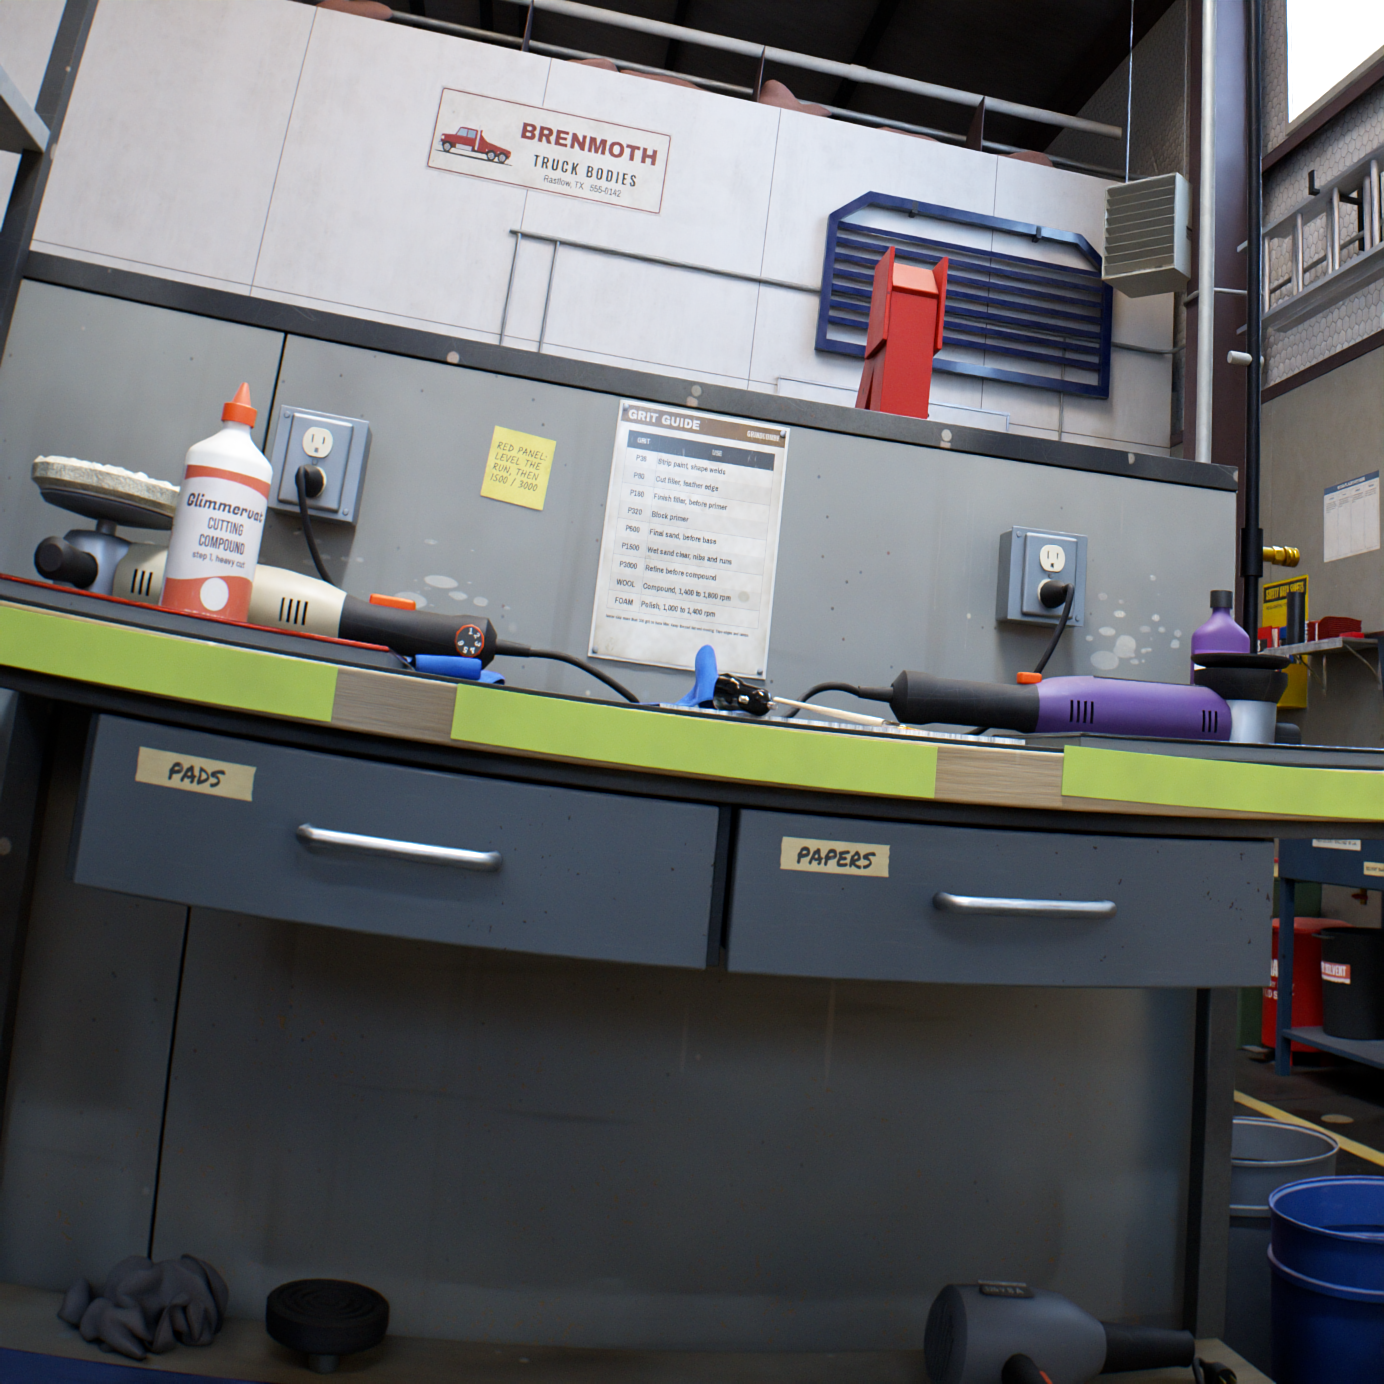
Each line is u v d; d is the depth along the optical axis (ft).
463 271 21.140
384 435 5.138
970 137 25.711
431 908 3.091
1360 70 20.502
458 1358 4.000
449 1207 4.389
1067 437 23.796
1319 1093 13.535
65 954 4.193
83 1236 3.923
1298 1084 13.973
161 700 3.027
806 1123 4.898
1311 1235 5.094
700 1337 4.524
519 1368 4.015
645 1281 4.528
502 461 5.266
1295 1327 5.036
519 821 3.224
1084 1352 4.266
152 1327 3.545
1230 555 6.208
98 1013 4.175
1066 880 3.637
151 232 19.591
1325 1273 5.002
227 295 5.067
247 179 20.344
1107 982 3.586
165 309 4.973
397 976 4.579
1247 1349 5.821
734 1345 4.553
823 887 3.423
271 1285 4.096
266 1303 3.706
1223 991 5.347
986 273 24.191
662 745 3.322
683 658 5.274
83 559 3.994
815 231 23.354
